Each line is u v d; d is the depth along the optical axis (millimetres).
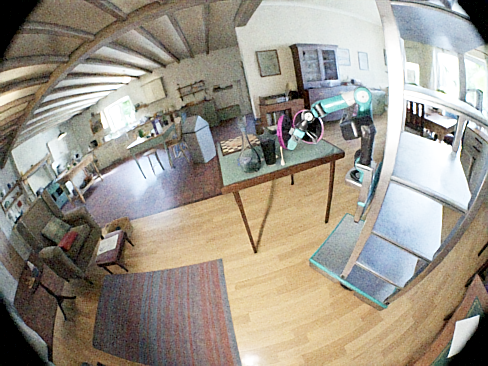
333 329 648
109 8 607
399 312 526
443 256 250
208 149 2973
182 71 4754
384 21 179
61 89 1468
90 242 1304
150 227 1798
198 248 1440
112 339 609
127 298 996
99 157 4869
